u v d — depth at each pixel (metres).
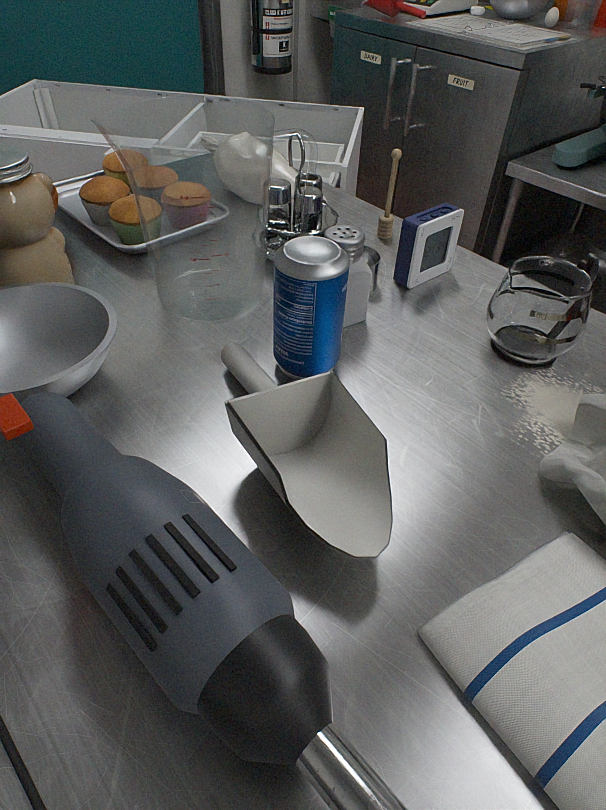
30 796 0.280
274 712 0.255
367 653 0.341
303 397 0.439
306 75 2.750
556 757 0.287
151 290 0.632
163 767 0.295
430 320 0.606
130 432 0.470
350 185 1.565
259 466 0.388
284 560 0.386
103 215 0.721
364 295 0.576
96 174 0.826
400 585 0.375
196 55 2.384
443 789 0.291
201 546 0.301
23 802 0.282
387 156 2.142
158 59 2.292
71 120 1.869
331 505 0.393
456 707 0.320
